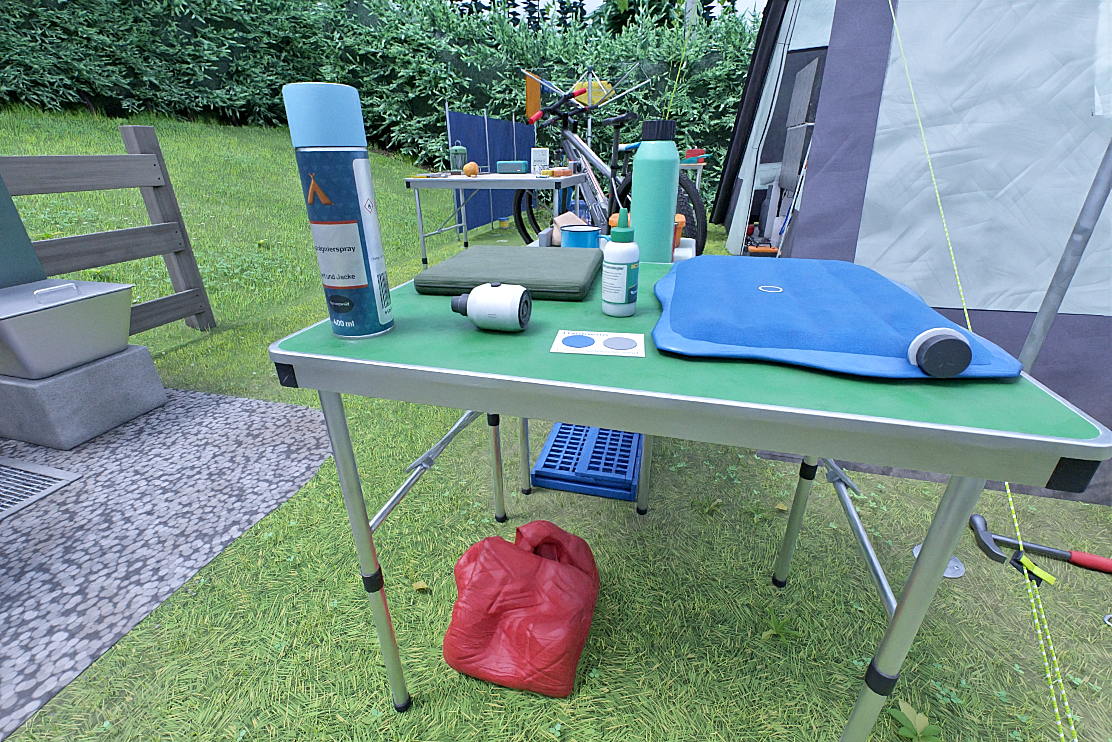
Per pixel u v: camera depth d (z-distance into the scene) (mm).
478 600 773
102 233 1870
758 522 1098
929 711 720
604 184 7308
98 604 910
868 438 346
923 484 1214
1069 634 830
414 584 936
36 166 1656
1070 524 1075
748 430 369
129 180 1942
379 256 482
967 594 910
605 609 893
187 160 4602
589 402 398
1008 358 399
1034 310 1200
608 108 6796
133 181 1957
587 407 400
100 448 1405
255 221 3694
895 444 342
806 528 1078
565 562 867
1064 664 782
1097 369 1149
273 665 800
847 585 934
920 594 437
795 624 859
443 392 435
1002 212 1240
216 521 1118
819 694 746
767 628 852
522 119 7424
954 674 771
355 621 875
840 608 887
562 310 574
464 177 2184
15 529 1097
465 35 7153
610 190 2646
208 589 942
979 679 763
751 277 594
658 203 834
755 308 481
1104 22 1198
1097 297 1159
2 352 1284
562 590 799
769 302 494
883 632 841
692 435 384
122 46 5789
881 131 1370
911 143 1344
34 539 1068
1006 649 805
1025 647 810
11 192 1601
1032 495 1168
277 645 816
